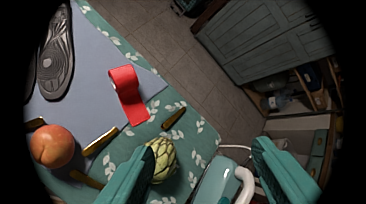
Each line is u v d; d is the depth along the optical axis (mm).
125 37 1247
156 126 371
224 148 1615
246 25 1152
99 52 325
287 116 1823
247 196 323
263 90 1752
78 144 283
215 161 433
